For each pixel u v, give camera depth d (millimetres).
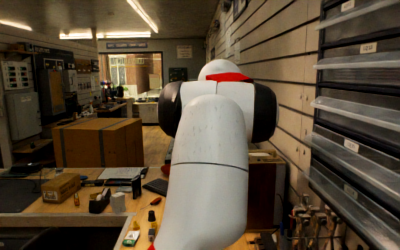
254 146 1757
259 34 1568
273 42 1299
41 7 3936
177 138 381
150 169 1933
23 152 3055
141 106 7900
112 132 2939
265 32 1437
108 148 2987
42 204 1414
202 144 349
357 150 379
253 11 1707
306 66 923
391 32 314
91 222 1304
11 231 1381
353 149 388
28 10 4087
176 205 339
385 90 328
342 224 701
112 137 2953
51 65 3884
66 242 1670
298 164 1012
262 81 1525
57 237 982
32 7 3916
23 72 3256
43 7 3940
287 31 1131
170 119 449
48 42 3881
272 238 1008
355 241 646
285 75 1140
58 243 985
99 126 3154
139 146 3619
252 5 1731
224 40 3302
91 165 3068
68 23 5239
